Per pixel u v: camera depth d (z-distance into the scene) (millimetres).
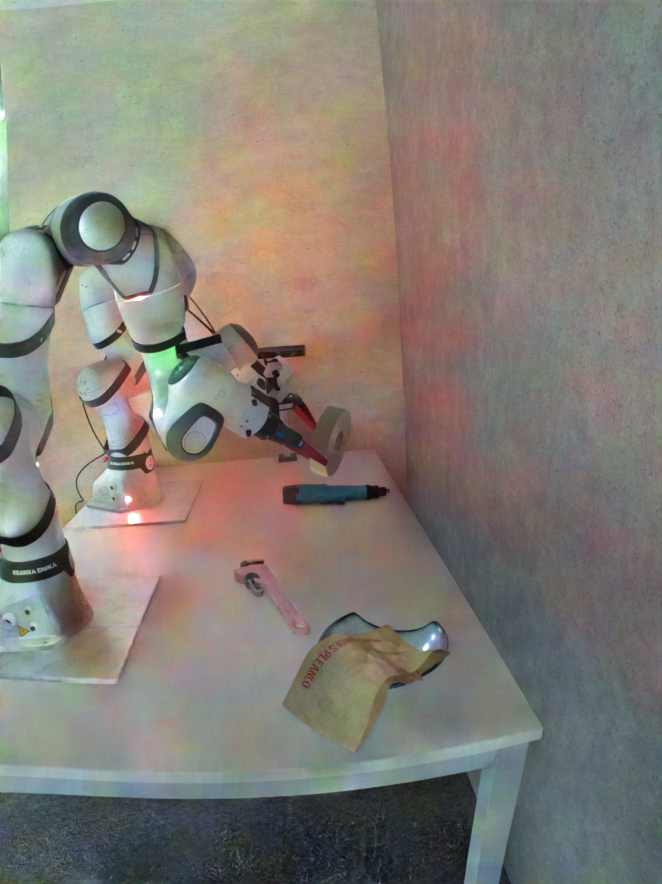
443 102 1063
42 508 735
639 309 532
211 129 1590
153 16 1462
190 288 1250
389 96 1544
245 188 1652
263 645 764
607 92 502
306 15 1513
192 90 1548
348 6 1516
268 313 1759
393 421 1887
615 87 486
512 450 953
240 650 753
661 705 505
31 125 1510
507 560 1009
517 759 564
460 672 667
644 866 518
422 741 550
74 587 796
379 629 704
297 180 1661
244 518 1270
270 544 1118
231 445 1853
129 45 1480
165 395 982
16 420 655
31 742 538
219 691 660
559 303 720
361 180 1680
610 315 594
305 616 838
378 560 1015
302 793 546
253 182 1650
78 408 1769
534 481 867
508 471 980
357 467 1611
